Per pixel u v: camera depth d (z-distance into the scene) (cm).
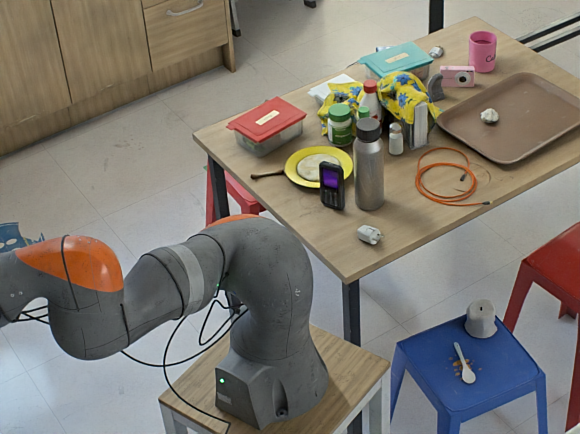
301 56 449.3
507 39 311.2
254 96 428.4
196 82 439.2
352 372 239.5
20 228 375.1
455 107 282.4
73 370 322.0
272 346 218.8
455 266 346.2
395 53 296.1
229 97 429.1
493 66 298.0
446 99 289.1
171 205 379.3
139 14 401.0
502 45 308.8
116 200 383.6
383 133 279.0
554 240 286.4
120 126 418.8
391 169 267.2
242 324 221.7
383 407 248.0
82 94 405.9
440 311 331.2
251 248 207.9
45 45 384.8
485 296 334.8
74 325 181.9
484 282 339.6
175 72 433.9
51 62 390.2
